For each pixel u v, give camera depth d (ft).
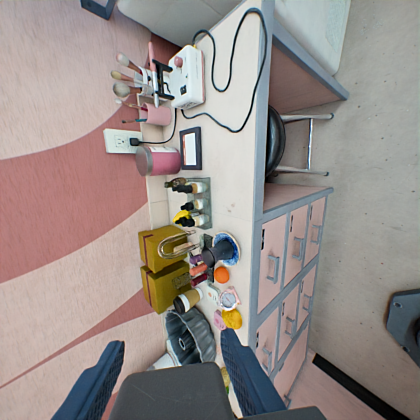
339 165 3.184
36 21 1.526
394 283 2.964
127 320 2.487
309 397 3.438
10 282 1.664
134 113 2.107
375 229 2.993
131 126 2.108
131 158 2.168
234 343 0.415
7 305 1.681
